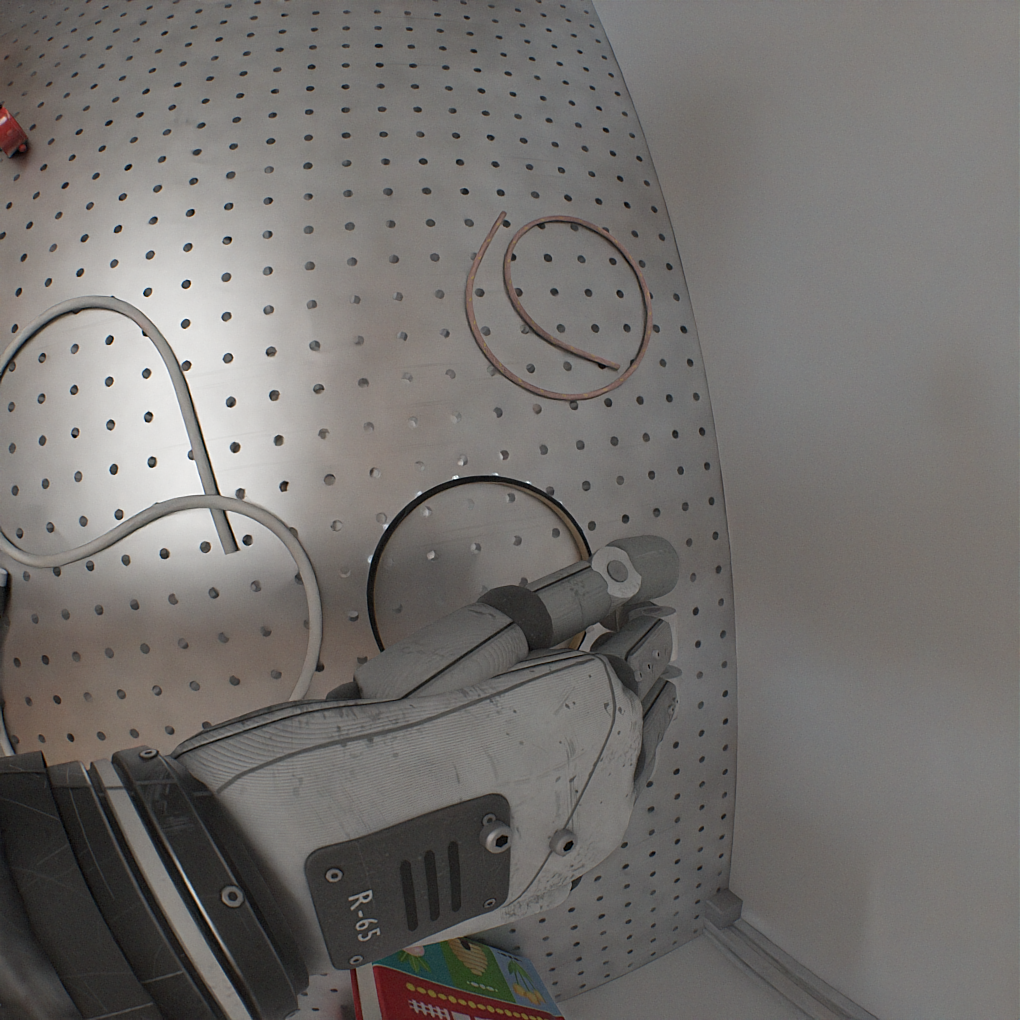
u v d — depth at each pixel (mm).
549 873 93
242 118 241
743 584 343
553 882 94
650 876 335
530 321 301
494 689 97
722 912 334
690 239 329
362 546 271
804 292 249
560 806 93
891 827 209
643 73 314
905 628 215
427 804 77
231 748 72
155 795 55
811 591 282
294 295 258
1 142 155
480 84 296
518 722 93
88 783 51
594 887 317
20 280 195
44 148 189
